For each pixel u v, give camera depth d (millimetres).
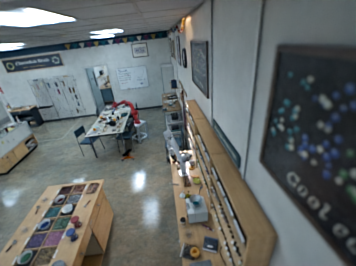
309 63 540
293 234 751
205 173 1941
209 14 1499
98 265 2425
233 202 1062
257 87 894
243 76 1032
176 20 3180
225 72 1313
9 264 1786
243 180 1209
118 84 7476
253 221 942
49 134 6761
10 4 215
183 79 3927
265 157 874
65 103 7650
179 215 2127
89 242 2404
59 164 4905
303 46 546
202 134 1816
